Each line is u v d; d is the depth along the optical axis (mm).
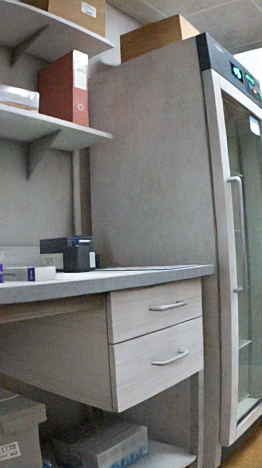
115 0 2041
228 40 2564
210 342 1368
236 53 2768
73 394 1015
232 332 1321
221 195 1363
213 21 2303
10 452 758
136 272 1071
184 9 2163
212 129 1390
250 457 1396
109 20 2051
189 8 2149
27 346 1151
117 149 1682
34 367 1129
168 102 1518
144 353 1016
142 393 994
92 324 970
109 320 935
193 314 1236
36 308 785
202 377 1299
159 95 1547
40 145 1481
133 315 994
